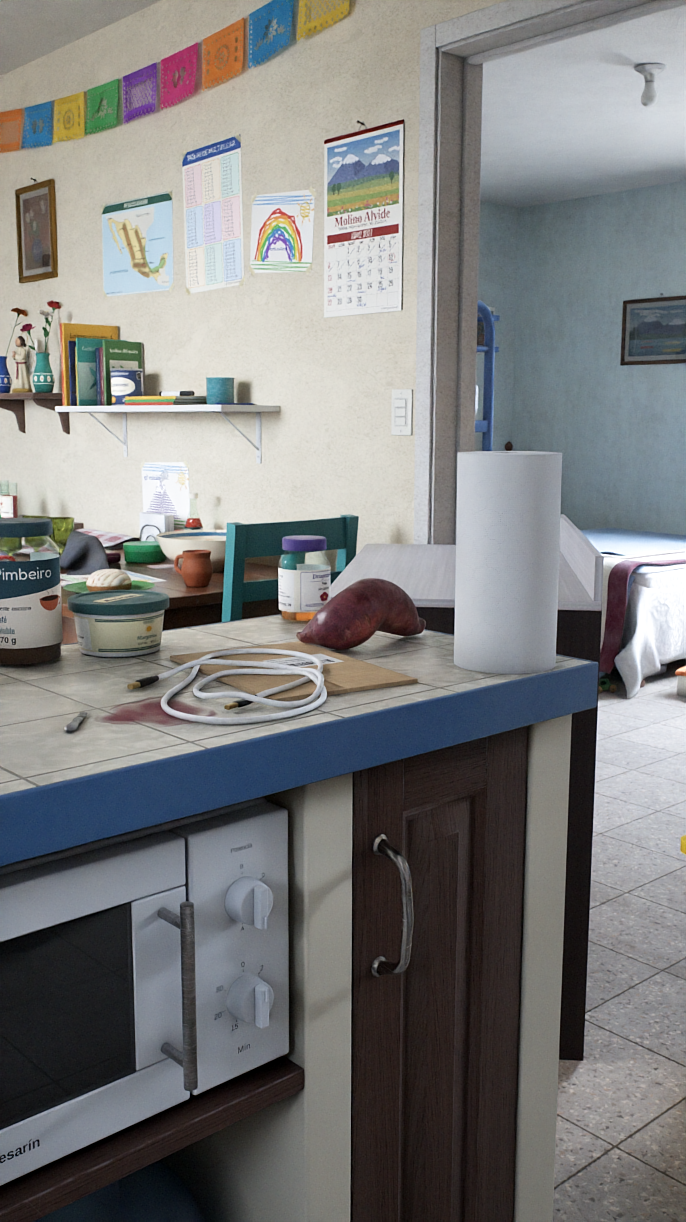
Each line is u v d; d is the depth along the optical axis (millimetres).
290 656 1297
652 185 6418
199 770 942
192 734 993
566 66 4252
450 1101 1272
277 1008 1091
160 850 978
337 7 3010
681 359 6389
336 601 1341
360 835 1124
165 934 993
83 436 4237
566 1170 1866
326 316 3185
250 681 1174
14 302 4515
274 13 3192
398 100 2907
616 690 5159
